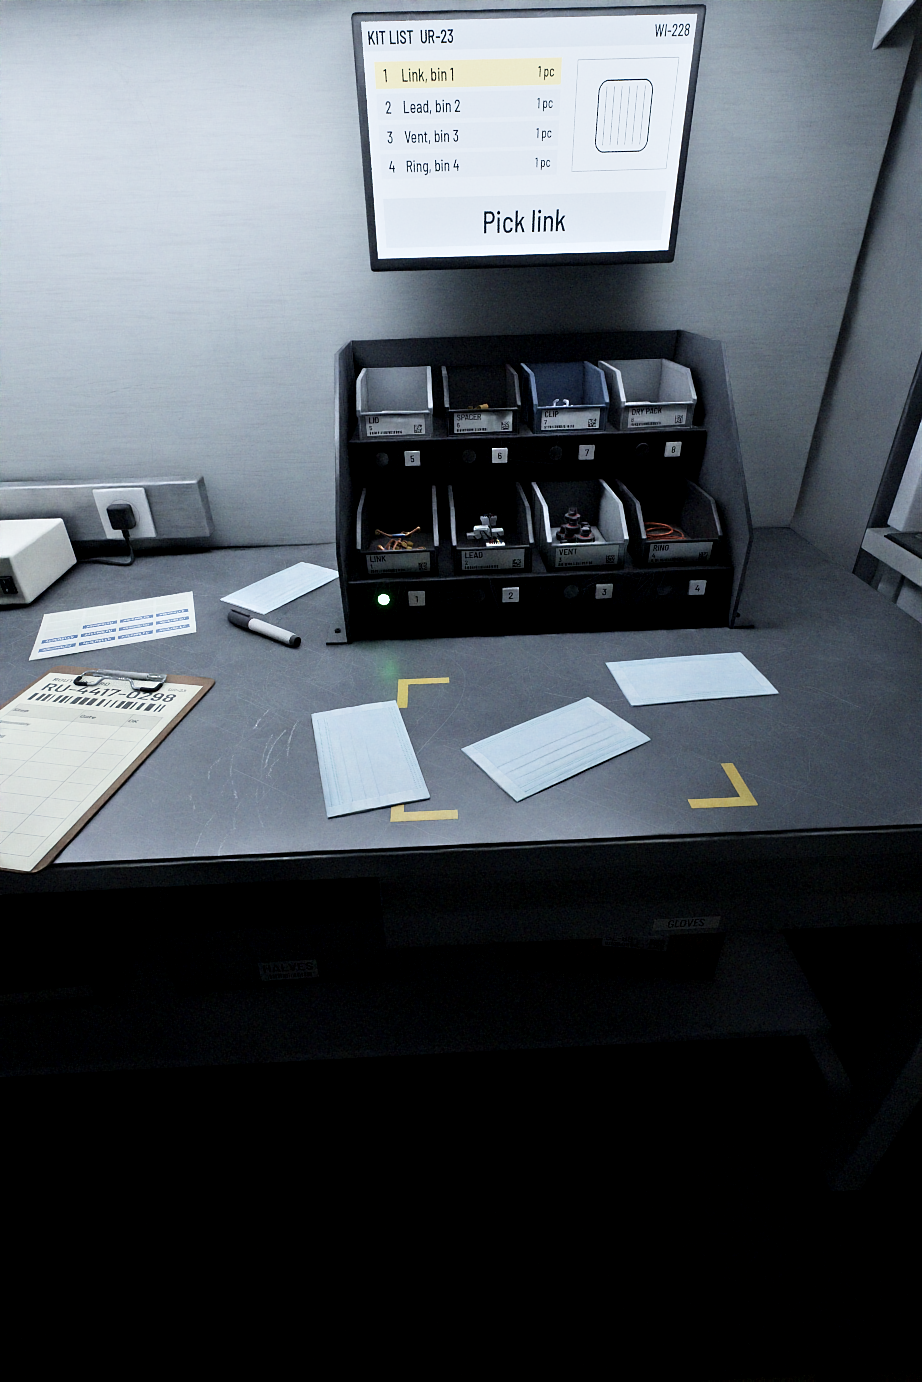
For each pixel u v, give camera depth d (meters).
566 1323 0.964
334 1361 0.937
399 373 1.073
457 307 1.039
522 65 0.827
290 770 0.684
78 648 0.913
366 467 0.971
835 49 0.898
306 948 1.156
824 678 0.806
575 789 0.649
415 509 1.019
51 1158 1.159
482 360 1.071
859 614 0.944
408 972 1.228
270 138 0.924
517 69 0.829
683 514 1.016
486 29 0.809
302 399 1.101
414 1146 1.159
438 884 0.698
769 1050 1.283
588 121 0.858
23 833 0.612
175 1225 1.073
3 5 0.846
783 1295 0.984
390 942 0.712
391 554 0.886
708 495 0.928
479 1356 0.937
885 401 1.165
